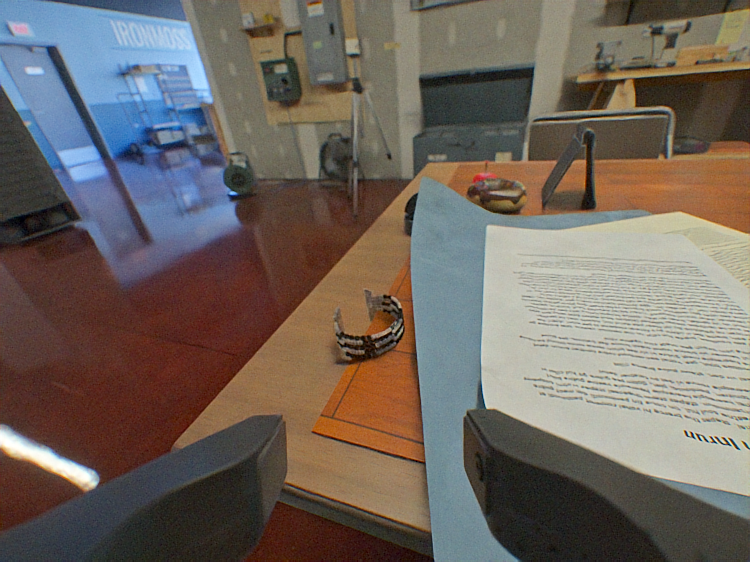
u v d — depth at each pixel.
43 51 6.126
